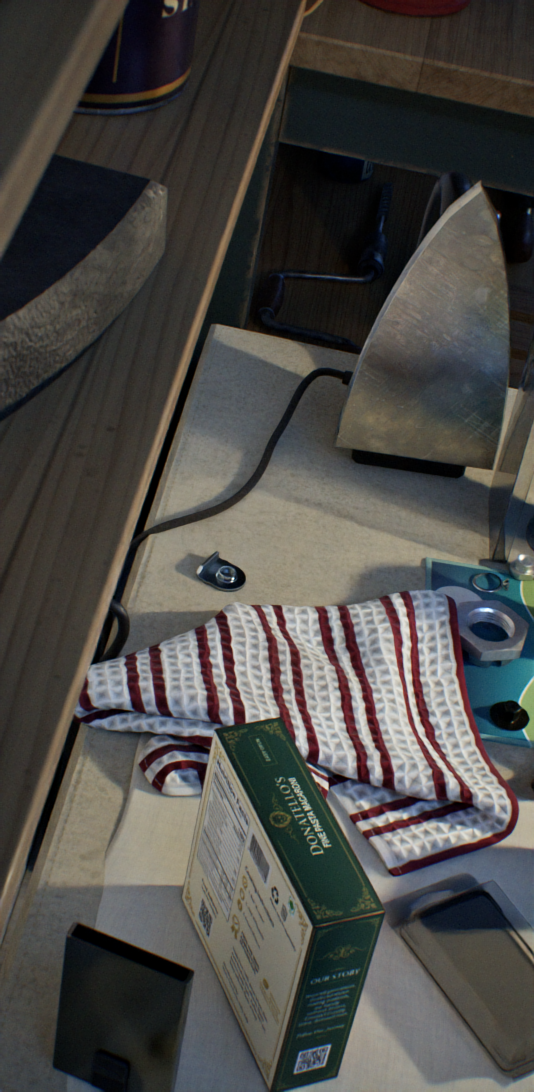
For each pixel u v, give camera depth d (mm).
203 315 715
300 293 2721
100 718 1180
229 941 1032
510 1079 1038
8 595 577
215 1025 1035
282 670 1207
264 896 978
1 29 333
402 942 1095
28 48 329
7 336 619
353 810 1160
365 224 2886
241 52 858
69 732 1269
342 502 1382
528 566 1339
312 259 2792
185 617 1268
